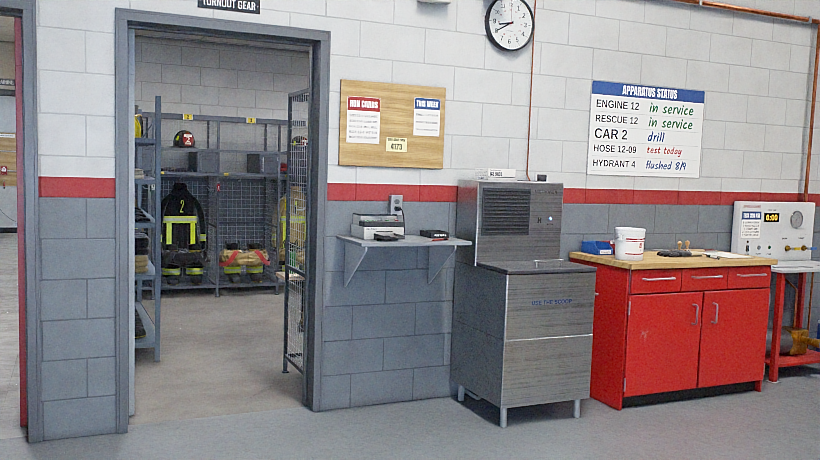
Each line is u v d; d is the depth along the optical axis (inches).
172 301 290.70
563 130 187.31
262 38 158.77
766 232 216.69
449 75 172.74
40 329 142.29
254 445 145.82
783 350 212.43
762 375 192.37
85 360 146.15
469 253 170.50
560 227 176.88
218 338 232.65
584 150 190.56
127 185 150.49
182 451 141.64
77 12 139.64
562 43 184.67
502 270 157.57
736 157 212.65
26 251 139.65
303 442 148.23
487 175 169.42
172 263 297.88
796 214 221.08
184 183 313.86
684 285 178.15
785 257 220.99
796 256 222.91
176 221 311.76
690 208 207.34
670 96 200.27
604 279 179.13
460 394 178.01
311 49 163.61
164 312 269.37
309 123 165.38
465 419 164.98
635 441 154.84
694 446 153.09
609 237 196.61
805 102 222.04
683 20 199.80
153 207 289.60
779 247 219.53
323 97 160.42
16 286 312.38
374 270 169.71
